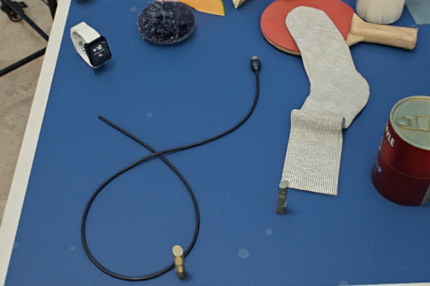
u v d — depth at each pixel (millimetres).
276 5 914
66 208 681
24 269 630
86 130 762
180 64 844
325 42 839
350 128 753
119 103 794
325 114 727
